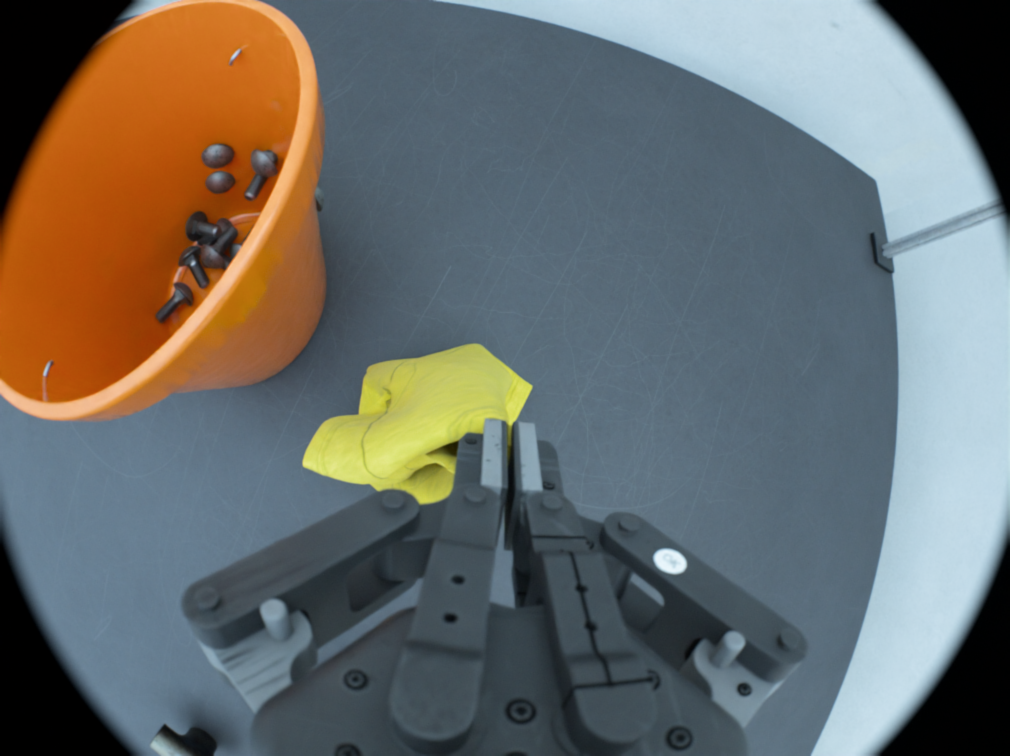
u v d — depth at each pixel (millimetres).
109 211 271
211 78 237
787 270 551
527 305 473
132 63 186
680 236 518
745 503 503
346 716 54
